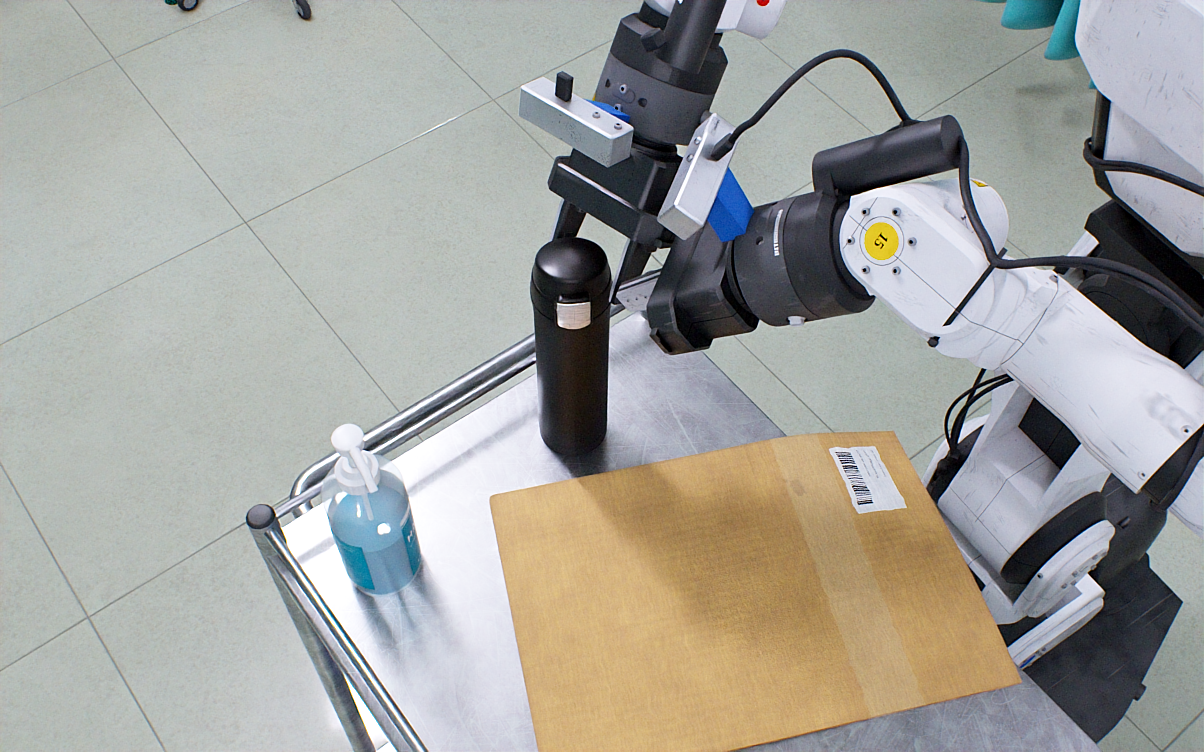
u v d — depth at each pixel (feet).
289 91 8.704
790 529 3.616
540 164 8.373
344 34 9.069
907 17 9.366
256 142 8.406
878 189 2.468
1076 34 2.987
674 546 3.572
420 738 3.245
